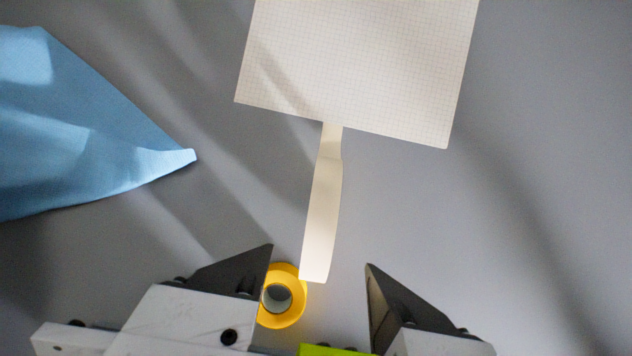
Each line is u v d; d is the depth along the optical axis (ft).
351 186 0.927
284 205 0.925
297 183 0.925
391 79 0.925
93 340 0.325
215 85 0.922
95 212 0.920
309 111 0.923
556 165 0.933
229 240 0.924
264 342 0.926
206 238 0.923
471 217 0.931
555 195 0.933
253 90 0.922
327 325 0.927
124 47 0.920
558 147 0.933
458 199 0.930
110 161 0.881
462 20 0.927
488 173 0.931
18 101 0.890
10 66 0.873
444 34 0.927
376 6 0.924
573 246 0.934
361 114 0.925
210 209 0.923
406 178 0.928
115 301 0.921
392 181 0.928
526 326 0.933
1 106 0.877
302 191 0.926
